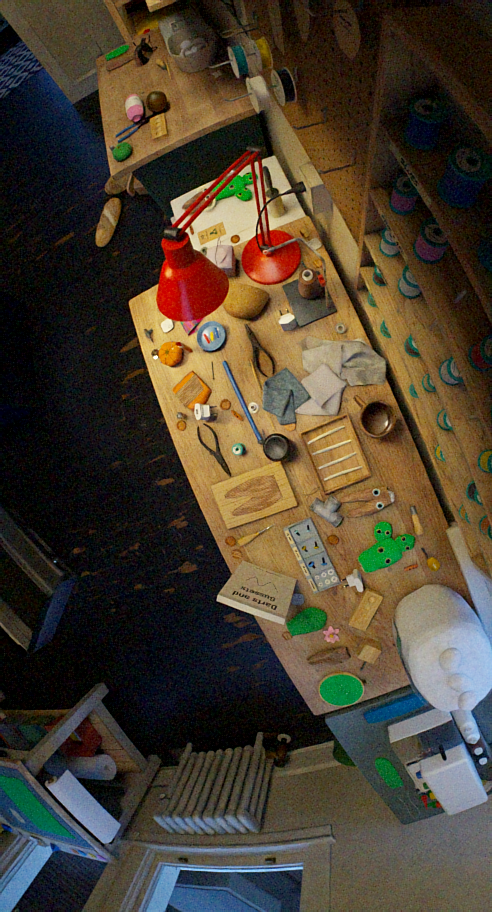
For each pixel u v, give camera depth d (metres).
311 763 1.490
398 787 0.907
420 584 0.950
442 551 0.955
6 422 1.632
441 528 0.958
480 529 0.560
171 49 0.866
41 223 1.781
